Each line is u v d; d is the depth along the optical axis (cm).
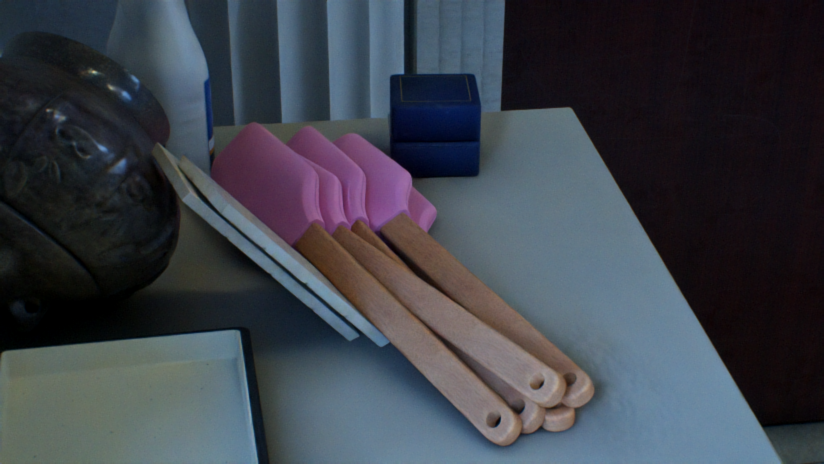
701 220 182.8
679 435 69.2
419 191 91.7
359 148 88.6
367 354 75.2
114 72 73.7
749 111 176.0
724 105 175.1
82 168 68.4
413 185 92.4
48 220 69.7
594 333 77.1
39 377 72.0
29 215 69.4
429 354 71.8
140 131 73.5
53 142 67.9
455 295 76.5
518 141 98.4
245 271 82.6
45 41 73.8
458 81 94.3
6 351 71.1
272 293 80.5
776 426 202.3
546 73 169.3
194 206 68.6
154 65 86.6
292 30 113.5
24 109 67.9
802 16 170.7
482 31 150.4
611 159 176.4
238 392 71.0
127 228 70.8
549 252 84.8
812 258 188.3
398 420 70.1
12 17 127.0
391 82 94.2
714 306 189.7
